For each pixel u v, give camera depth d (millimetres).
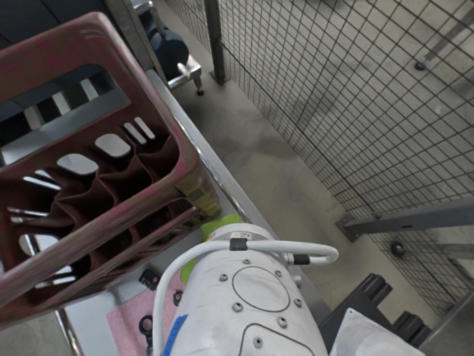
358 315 452
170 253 540
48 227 490
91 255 429
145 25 1096
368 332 392
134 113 478
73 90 868
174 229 433
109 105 674
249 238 147
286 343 76
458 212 561
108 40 309
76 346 415
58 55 309
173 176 224
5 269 358
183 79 1070
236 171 1288
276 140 1349
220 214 569
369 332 391
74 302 421
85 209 506
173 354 75
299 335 81
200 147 628
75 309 503
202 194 319
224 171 606
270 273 111
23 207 465
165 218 551
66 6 485
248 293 92
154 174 522
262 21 1660
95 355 476
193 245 545
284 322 81
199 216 568
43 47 292
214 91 1464
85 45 318
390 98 1441
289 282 114
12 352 1016
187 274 521
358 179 1269
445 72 1505
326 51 1567
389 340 379
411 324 456
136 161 476
